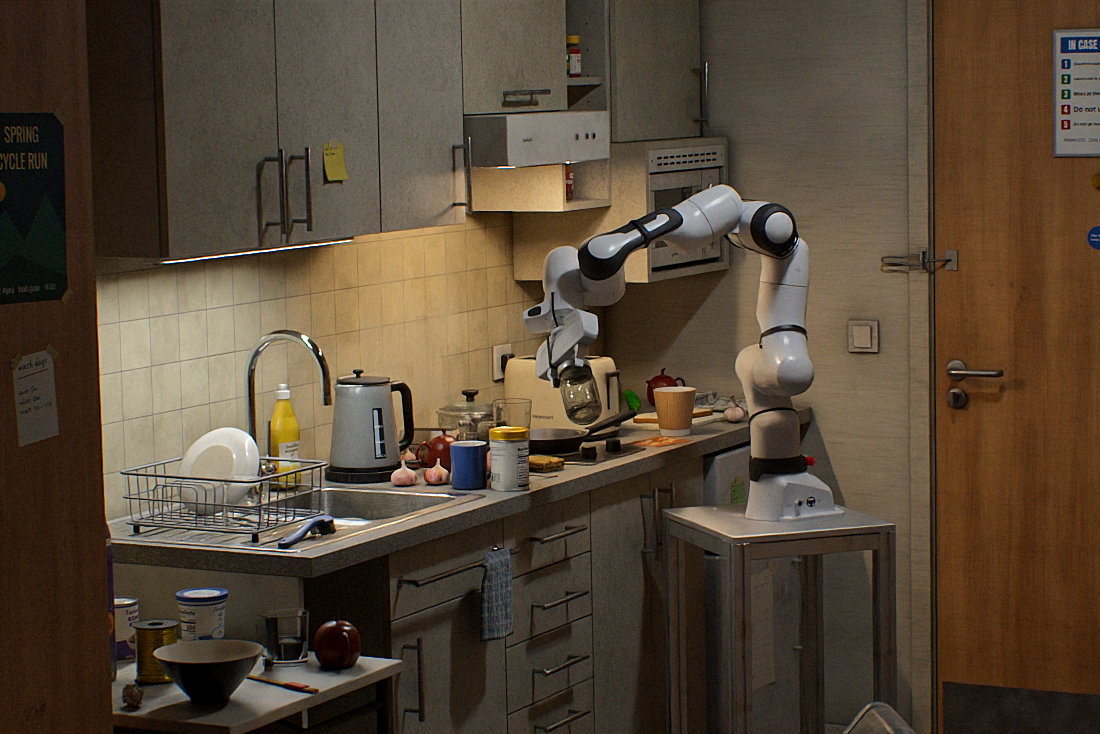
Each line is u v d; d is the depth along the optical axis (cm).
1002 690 700.9
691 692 664.8
